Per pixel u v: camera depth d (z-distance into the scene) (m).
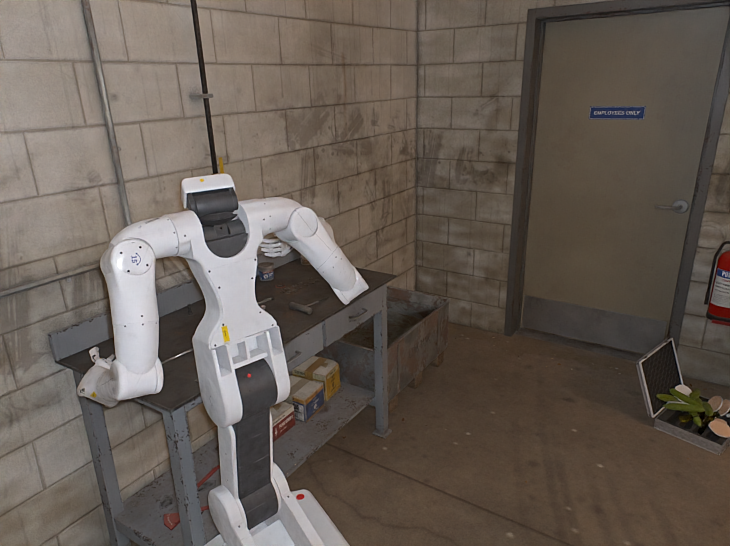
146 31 2.002
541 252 3.746
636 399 3.126
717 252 2.957
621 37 3.127
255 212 1.404
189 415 2.481
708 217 3.027
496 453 2.706
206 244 1.332
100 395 1.342
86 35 1.829
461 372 3.442
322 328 2.239
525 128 3.403
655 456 2.670
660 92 3.104
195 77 2.207
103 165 1.945
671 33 3.000
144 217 2.116
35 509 1.958
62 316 1.914
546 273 3.771
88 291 1.977
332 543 1.740
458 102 3.590
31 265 1.801
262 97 2.531
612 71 3.199
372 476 2.571
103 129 1.925
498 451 2.720
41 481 1.960
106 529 2.217
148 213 2.127
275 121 2.629
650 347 3.546
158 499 2.170
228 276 1.372
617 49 3.154
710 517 2.314
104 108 1.899
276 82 2.591
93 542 2.178
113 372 1.205
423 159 3.851
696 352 3.267
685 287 3.187
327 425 2.589
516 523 2.291
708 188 2.986
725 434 2.718
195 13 2.080
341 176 3.154
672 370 3.067
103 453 2.004
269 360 1.477
